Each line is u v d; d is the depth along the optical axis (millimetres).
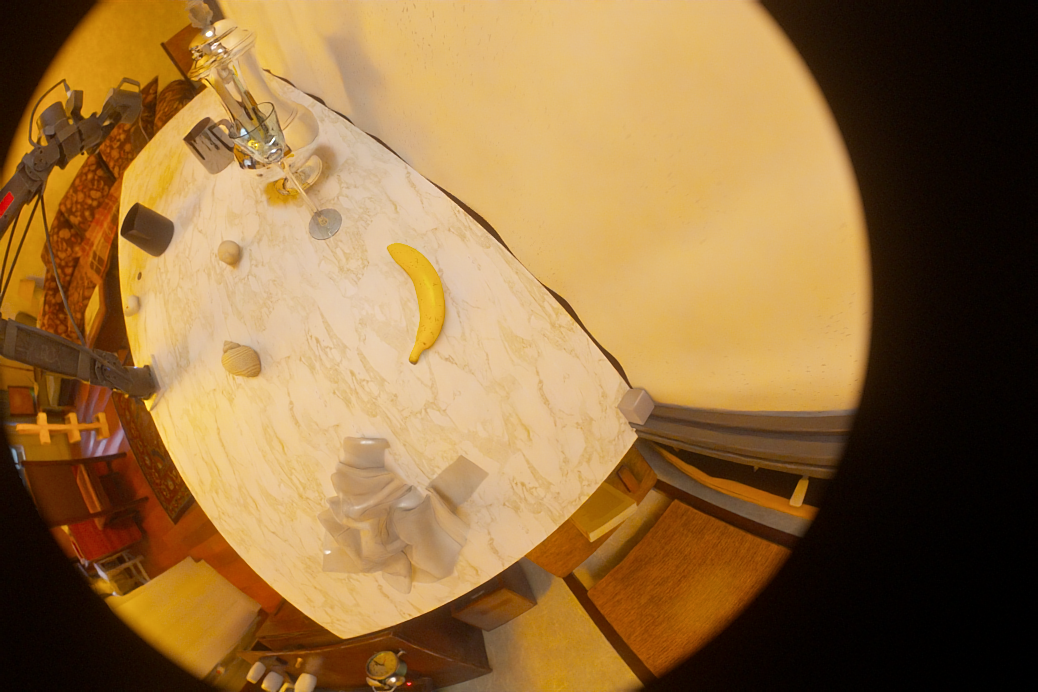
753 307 86
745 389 107
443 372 311
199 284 345
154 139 506
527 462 279
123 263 369
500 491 269
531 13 91
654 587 168
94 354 156
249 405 299
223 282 345
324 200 375
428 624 332
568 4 70
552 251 269
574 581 355
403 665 171
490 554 242
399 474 279
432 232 356
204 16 85
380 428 294
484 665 201
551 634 242
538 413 295
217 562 677
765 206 54
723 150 63
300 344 320
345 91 334
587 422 288
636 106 91
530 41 112
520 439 287
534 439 286
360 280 341
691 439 161
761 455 65
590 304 285
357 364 314
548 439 285
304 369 312
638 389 284
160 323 329
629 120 102
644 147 107
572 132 146
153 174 442
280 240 359
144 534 594
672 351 197
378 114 339
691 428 170
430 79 206
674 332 179
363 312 330
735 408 126
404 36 169
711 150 70
